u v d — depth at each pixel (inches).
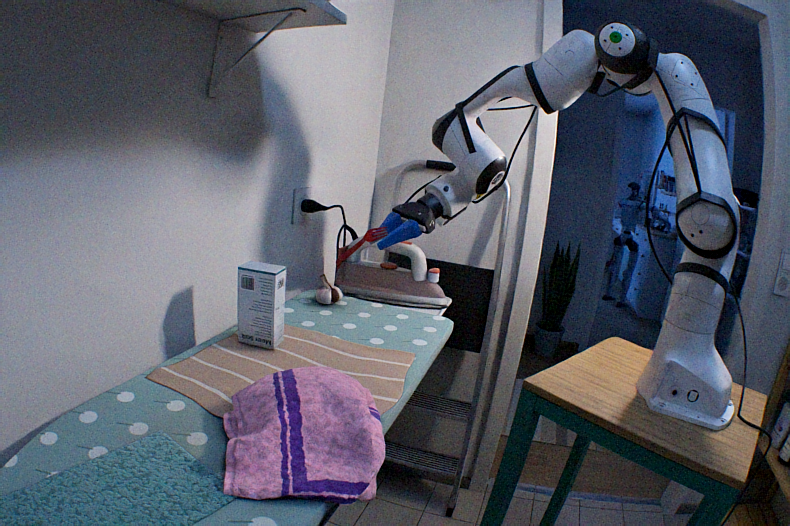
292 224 40.51
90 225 19.34
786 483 30.10
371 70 50.28
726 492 15.98
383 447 18.71
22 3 10.81
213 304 31.23
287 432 17.86
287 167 37.84
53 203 16.60
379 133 56.55
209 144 27.70
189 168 26.34
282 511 14.53
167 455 15.99
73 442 14.63
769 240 40.57
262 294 27.42
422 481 63.39
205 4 21.15
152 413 18.87
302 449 17.69
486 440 59.05
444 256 56.89
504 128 51.33
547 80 29.29
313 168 42.26
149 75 20.91
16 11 10.69
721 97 91.35
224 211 30.80
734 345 46.14
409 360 29.35
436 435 62.22
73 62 15.45
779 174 38.38
